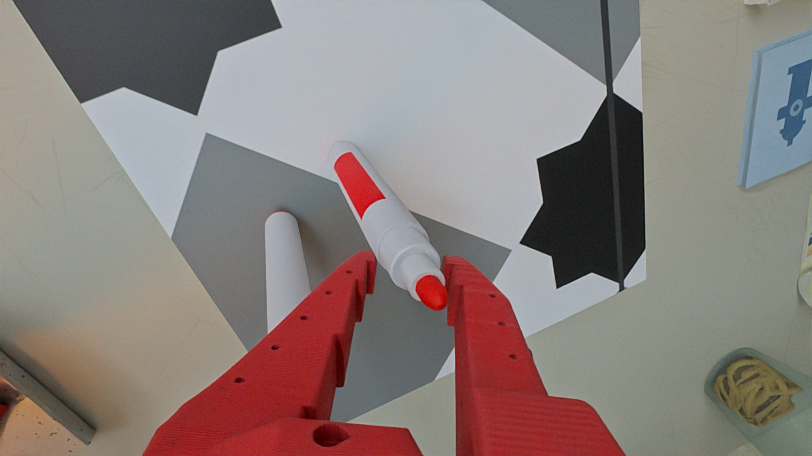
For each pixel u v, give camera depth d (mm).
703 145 271
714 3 230
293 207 212
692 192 285
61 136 173
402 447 53
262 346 83
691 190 284
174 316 220
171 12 165
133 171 185
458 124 218
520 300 281
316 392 73
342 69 191
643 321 329
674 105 251
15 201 178
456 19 196
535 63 215
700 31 235
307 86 190
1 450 212
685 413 406
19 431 211
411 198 228
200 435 60
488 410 60
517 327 94
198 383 241
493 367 83
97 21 160
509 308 100
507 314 98
